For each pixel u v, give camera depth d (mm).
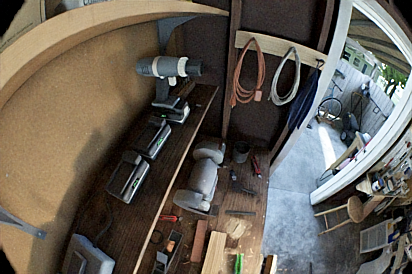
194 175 642
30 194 112
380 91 1311
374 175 684
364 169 748
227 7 460
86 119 274
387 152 522
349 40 1360
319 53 403
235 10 412
